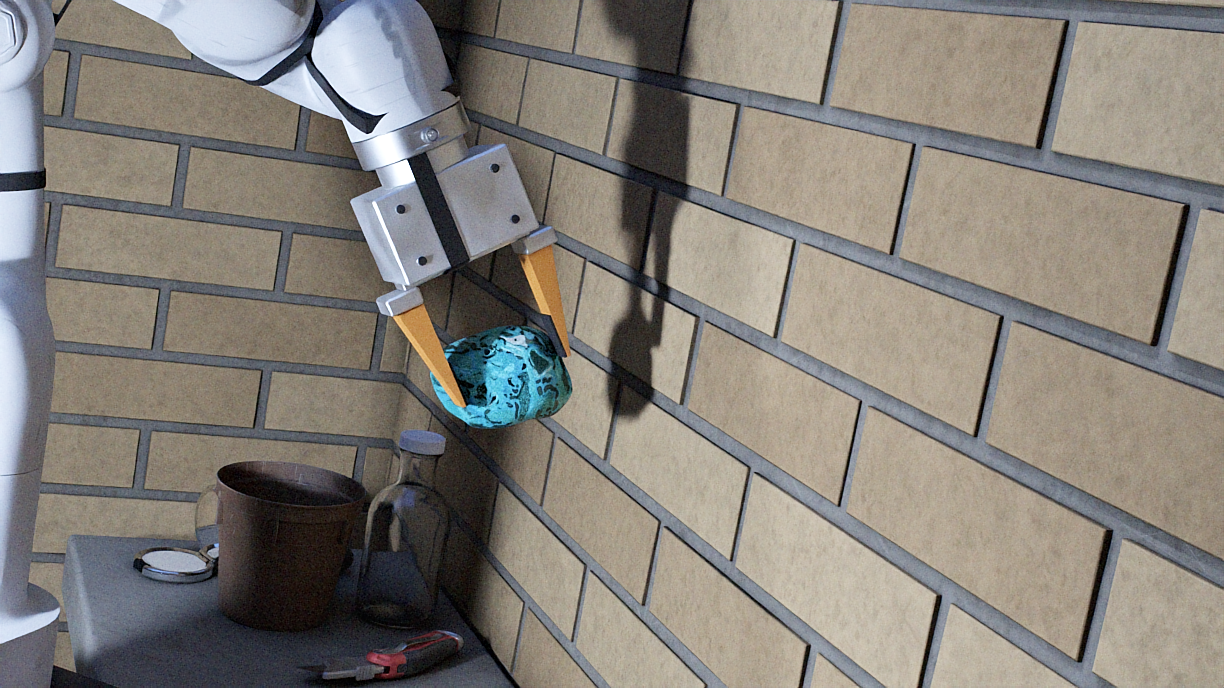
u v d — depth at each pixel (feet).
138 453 5.789
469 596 5.142
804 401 3.386
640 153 4.273
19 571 3.531
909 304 3.066
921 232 3.052
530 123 5.063
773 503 3.448
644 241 4.203
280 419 5.936
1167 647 2.369
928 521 2.938
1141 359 2.495
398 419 6.044
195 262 5.707
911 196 3.114
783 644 3.356
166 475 5.829
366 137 3.595
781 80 3.608
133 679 4.266
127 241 5.611
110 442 5.739
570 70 4.800
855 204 3.277
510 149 5.218
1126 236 2.538
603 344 4.362
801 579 3.314
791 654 3.323
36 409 3.452
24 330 3.401
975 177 2.915
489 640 4.935
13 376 3.386
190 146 5.626
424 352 3.714
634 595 4.029
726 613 3.593
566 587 4.432
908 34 3.168
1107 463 2.525
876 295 3.172
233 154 5.673
